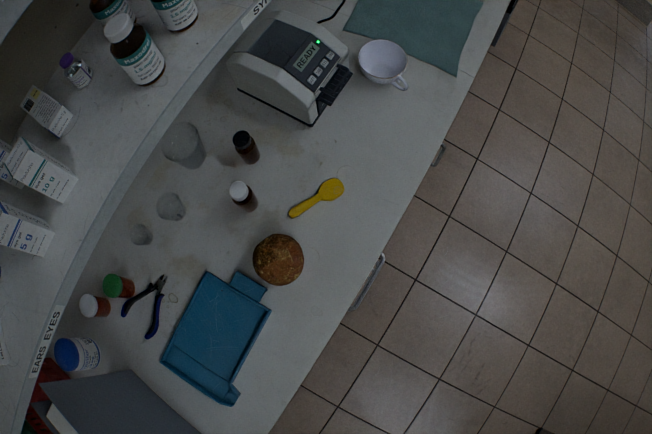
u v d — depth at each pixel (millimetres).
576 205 1627
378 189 754
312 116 748
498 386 1458
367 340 1543
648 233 1563
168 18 407
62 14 410
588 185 1646
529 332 1505
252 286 705
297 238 739
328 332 695
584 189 1643
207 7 449
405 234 1639
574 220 1610
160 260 741
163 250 745
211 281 718
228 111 810
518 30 1878
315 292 714
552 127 1727
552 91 1776
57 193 376
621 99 1757
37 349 353
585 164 1673
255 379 679
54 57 443
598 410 1370
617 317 1478
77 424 396
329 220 744
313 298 711
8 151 353
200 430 655
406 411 1460
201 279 709
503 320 1527
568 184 1653
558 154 1691
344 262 724
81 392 475
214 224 753
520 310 1532
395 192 751
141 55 370
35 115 396
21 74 397
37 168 328
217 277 722
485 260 1594
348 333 1554
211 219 755
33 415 621
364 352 1532
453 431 1423
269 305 711
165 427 579
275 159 778
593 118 1732
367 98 801
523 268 1575
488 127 1738
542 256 1581
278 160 777
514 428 1400
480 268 1587
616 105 1748
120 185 402
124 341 703
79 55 450
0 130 405
